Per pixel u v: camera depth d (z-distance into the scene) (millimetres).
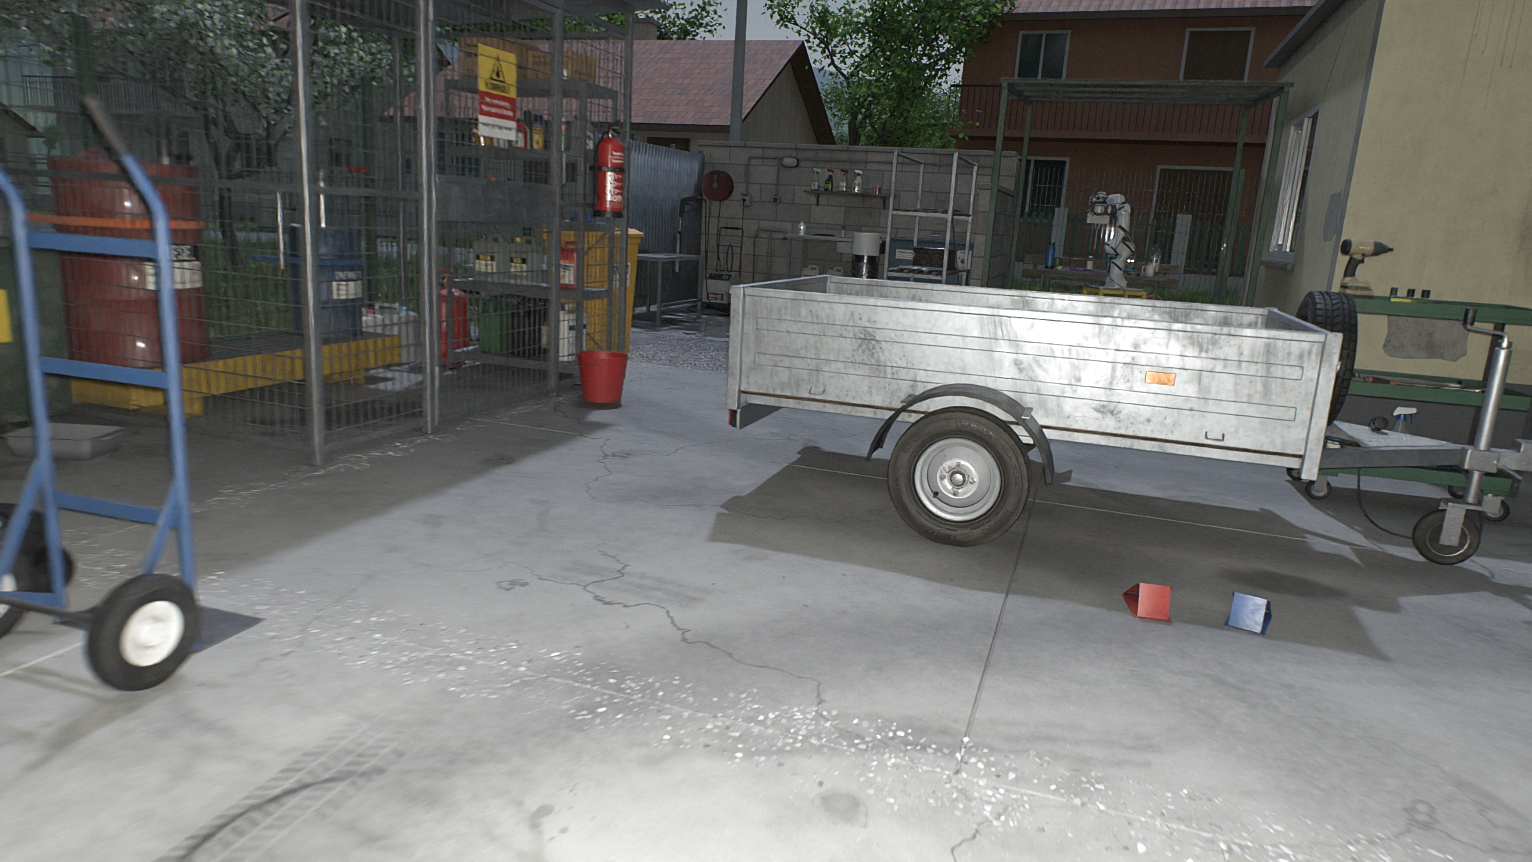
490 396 5305
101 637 1917
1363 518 3925
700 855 1627
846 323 3423
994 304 4369
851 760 1941
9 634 2254
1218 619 2782
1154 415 3136
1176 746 2069
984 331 3267
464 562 2870
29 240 2118
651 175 9865
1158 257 8667
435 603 2569
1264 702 2293
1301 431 3001
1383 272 5441
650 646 2393
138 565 2701
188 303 4363
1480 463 3279
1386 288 5451
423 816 1685
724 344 7978
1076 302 4250
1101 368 3164
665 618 2562
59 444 3629
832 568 3004
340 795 1730
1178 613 2808
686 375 6362
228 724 1935
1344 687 2396
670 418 5022
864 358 3424
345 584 2657
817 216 10784
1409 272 5399
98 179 3882
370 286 6394
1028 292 4306
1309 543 3549
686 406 5354
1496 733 2209
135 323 4203
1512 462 3302
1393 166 5330
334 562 2810
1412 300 4073
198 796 1702
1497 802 1928
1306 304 3425
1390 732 2185
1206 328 3024
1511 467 3305
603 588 2738
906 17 21662
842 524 3444
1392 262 5417
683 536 3216
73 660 2151
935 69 21298
